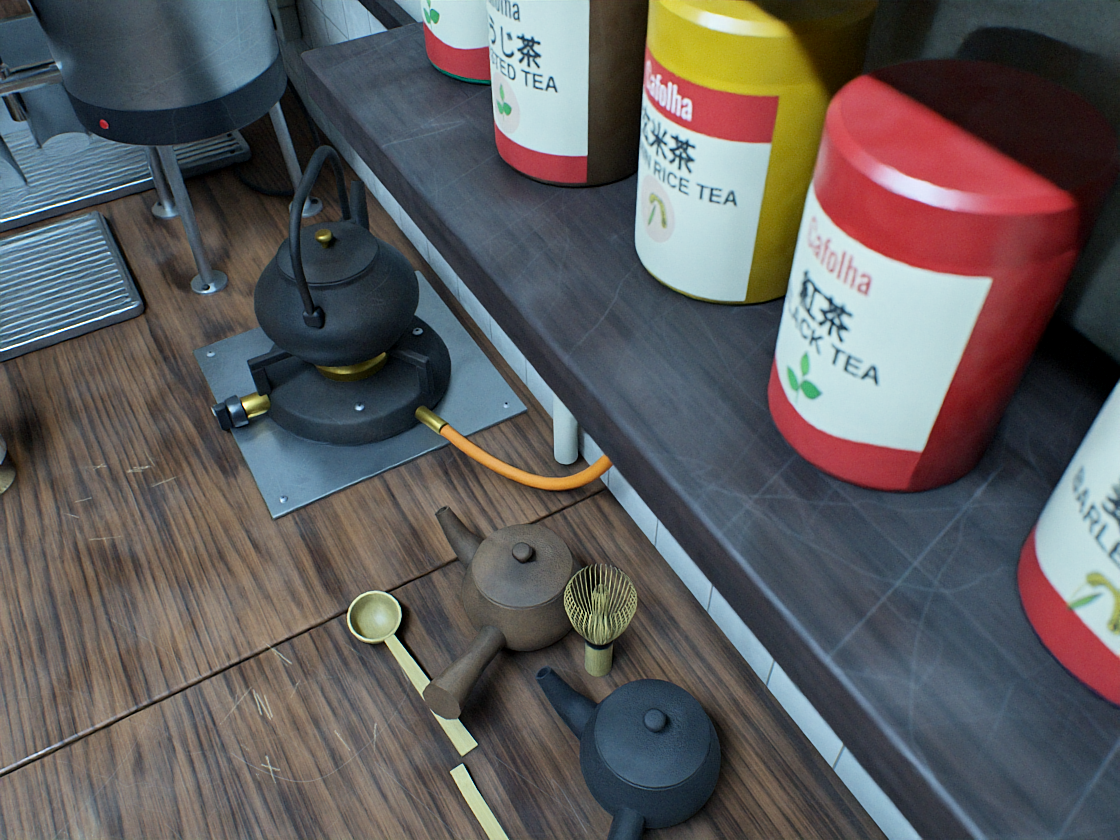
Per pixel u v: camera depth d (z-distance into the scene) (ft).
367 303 2.708
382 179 1.607
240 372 3.155
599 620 2.339
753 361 1.197
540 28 1.281
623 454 1.152
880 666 0.912
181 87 2.924
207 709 2.366
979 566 0.987
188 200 3.247
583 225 1.394
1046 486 1.057
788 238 1.198
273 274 2.744
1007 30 1.161
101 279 3.416
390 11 2.840
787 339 1.035
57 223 3.648
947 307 0.855
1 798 2.224
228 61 2.964
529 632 2.329
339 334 2.691
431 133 1.569
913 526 1.022
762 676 2.392
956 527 1.021
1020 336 0.898
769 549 1.004
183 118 2.988
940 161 0.816
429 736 2.313
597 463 2.558
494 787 2.227
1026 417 1.128
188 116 2.989
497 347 3.228
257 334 3.281
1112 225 1.139
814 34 1.000
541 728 2.323
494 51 1.375
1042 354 1.200
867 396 0.960
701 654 2.454
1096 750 0.855
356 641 2.489
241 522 2.755
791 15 1.006
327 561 2.660
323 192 3.878
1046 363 1.189
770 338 1.225
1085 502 0.827
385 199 3.736
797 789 2.217
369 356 2.816
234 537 2.719
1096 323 1.209
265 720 2.345
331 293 2.675
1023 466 1.077
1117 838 0.803
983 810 0.820
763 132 1.076
